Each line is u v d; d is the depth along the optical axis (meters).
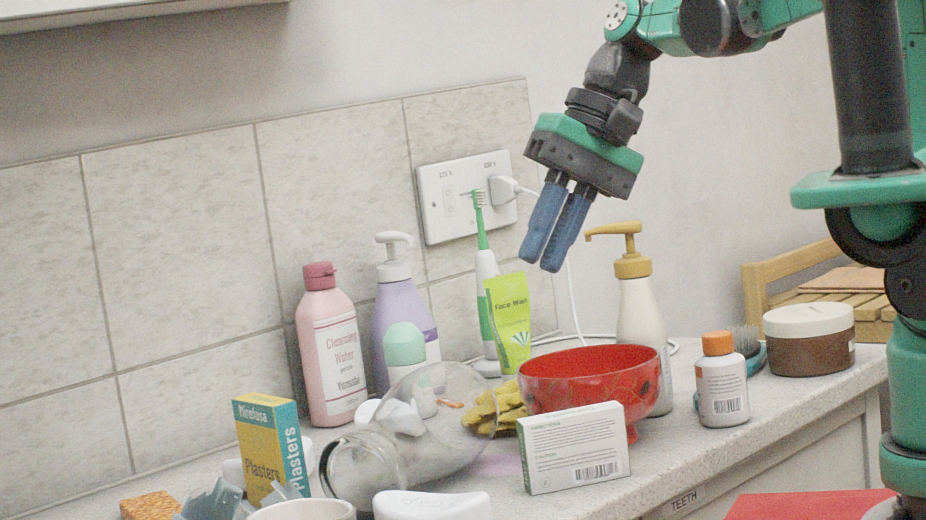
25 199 1.260
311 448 1.273
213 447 1.408
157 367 1.362
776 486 1.335
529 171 1.736
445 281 1.637
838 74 0.529
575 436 1.136
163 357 1.367
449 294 1.641
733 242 2.060
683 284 1.972
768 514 1.088
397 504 1.068
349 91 1.546
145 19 1.360
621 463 1.147
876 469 1.464
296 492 1.081
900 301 0.846
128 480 1.332
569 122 1.047
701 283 2.003
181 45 1.391
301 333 1.438
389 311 1.492
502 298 1.470
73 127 1.305
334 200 1.520
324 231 1.511
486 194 1.668
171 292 1.374
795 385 1.353
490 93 1.688
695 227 1.993
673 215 1.956
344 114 1.530
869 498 1.084
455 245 1.648
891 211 0.528
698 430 1.252
